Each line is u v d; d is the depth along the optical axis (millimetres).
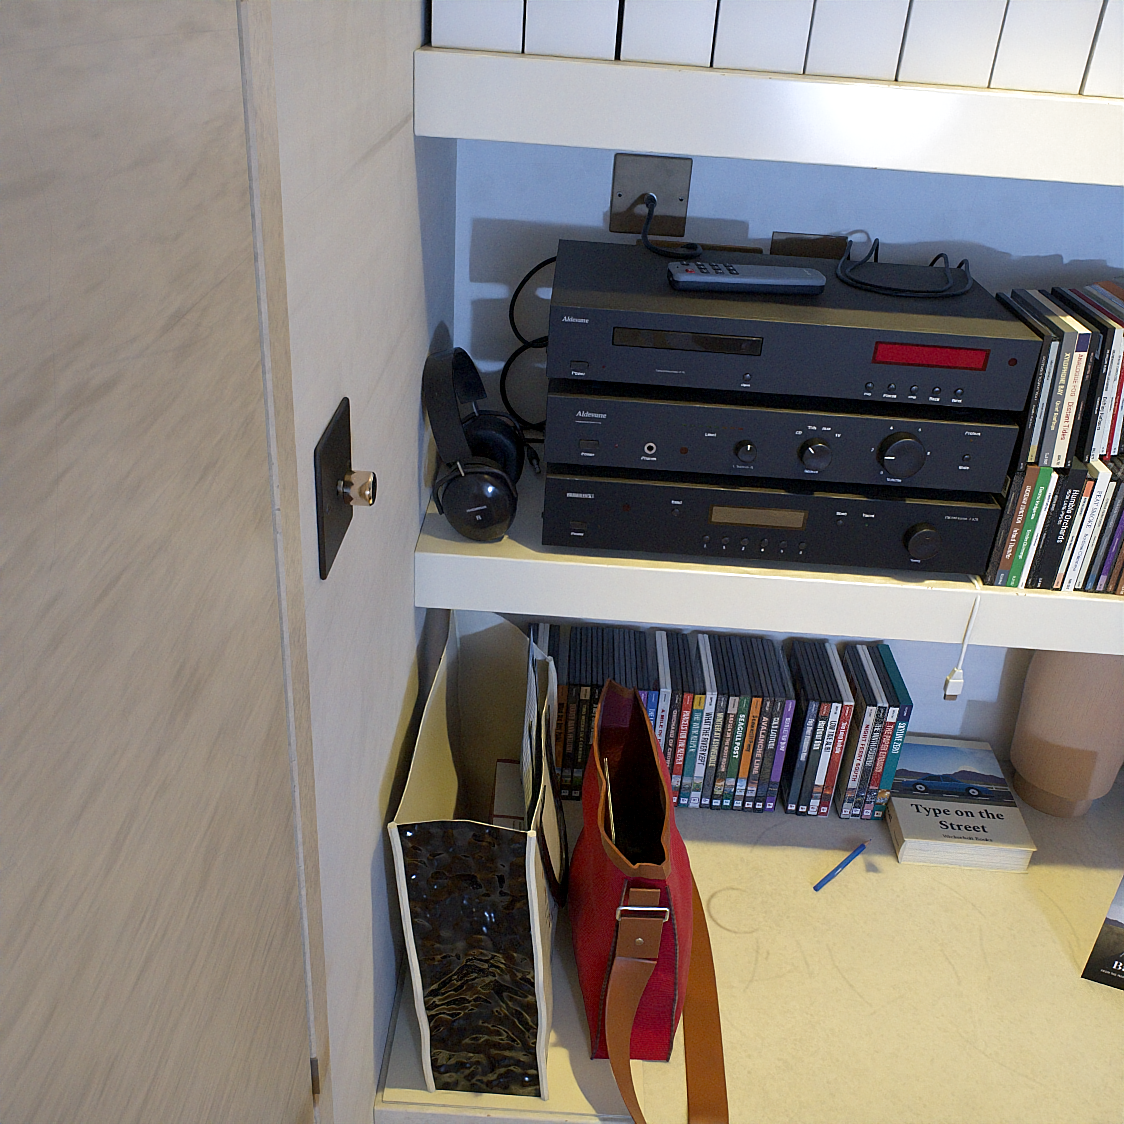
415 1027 1152
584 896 1152
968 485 1059
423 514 1152
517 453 1170
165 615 362
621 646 1467
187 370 367
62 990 302
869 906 1348
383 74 754
